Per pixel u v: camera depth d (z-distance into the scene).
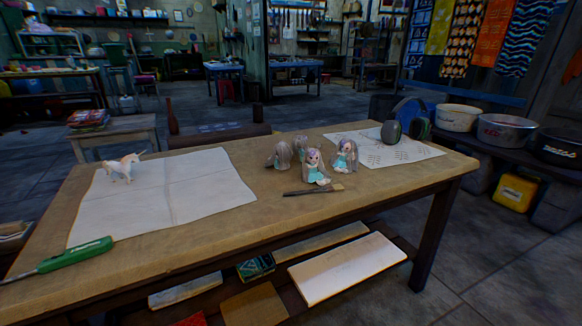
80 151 1.811
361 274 1.182
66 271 0.525
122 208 0.716
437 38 2.788
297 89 6.771
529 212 2.018
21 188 2.270
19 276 0.496
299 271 1.193
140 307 1.055
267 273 1.201
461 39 2.571
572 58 2.754
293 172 0.919
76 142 1.779
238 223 0.664
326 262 1.243
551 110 2.985
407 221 1.905
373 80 6.946
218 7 7.158
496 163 2.123
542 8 2.003
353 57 8.002
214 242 0.606
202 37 8.034
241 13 5.737
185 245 0.593
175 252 0.573
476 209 2.047
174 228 0.645
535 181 1.941
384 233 1.469
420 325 1.214
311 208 0.727
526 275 1.477
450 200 1.110
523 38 2.138
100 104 4.388
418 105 3.019
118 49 4.056
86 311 0.567
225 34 6.762
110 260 0.550
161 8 7.294
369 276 1.187
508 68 2.270
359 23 7.569
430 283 1.423
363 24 5.895
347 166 0.923
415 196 0.992
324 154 1.065
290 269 1.203
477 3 2.390
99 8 6.551
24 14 5.716
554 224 1.764
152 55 7.209
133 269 0.536
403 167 0.963
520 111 3.268
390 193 0.837
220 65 4.988
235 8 6.069
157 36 7.509
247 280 1.152
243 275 1.143
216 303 1.073
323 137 1.249
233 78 6.263
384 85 7.395
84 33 6.779
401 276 1.463
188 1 7.510
